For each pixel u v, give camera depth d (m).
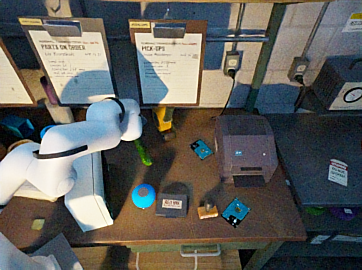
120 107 0.635
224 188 0.952
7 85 0.821
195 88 0.857
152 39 0.723
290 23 1.001
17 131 1.068
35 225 0.833
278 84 1.214
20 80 0.809
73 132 0.520
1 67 0.773
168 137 1.095
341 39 1.060
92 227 0.810
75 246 0.813
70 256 0.749
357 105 1.065
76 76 0.804
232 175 0.923
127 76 1.145
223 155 0.893
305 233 0.840
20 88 0.831
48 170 0.506
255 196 0.932
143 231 0.827
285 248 1.506
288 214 0.885
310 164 1.096
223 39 0.959
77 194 0.693
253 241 0.847
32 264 0.591
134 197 0.861
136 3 0.919
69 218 0.853
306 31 1.026
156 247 0.898
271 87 1.225
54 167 0.504
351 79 0.976
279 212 0.889
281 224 0.859
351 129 1.260
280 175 1.002
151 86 0.843
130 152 1.065
